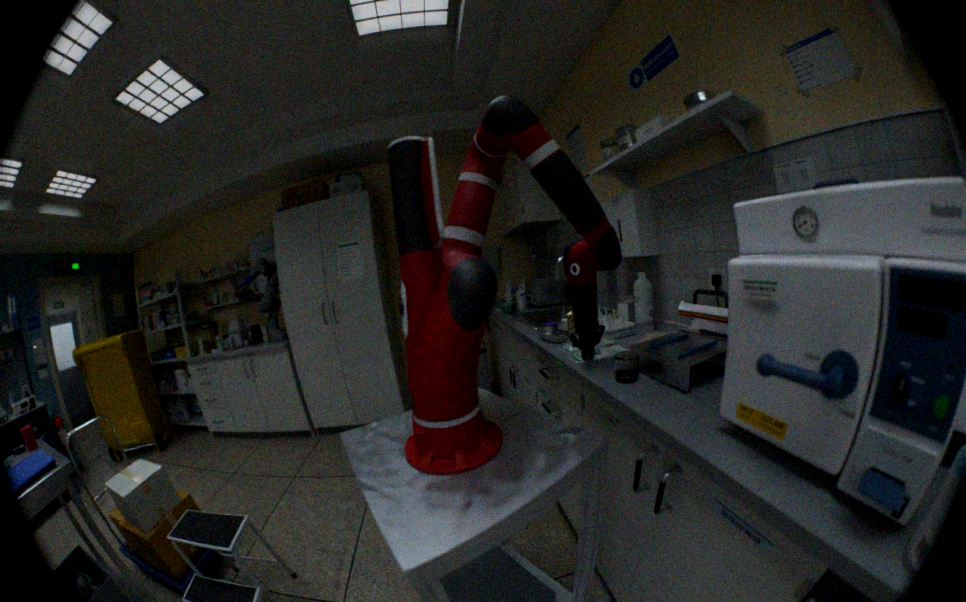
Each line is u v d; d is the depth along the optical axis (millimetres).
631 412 537
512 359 1831
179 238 2170
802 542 115
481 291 485
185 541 432
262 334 2282
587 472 466
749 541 217
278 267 1997
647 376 667
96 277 1270
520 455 499
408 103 1890
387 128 2063
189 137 1308
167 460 1387
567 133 1692
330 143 1996
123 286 1796
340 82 1594
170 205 1705
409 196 465
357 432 641
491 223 2789
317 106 1721
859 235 128
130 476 448
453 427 494
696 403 481
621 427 630
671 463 440
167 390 1919
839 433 140
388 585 827
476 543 323
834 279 159
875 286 103
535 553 977
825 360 175
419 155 464
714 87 583
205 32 544
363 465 502
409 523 347
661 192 1025
